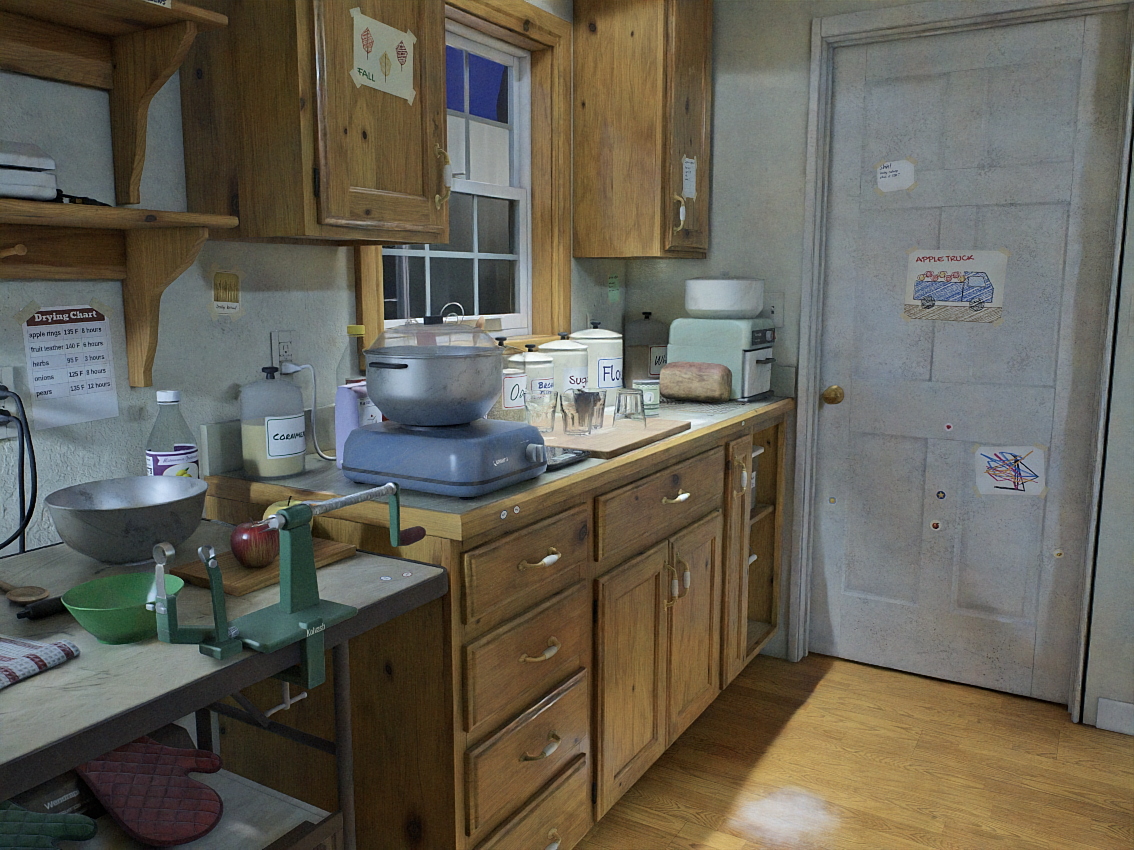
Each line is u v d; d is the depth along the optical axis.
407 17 1.721
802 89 2.869
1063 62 2.580
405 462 1.607
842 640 3.115
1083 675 2.776
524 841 1.717
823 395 2.980
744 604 2.725
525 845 1.721
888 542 2.998
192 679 0.993
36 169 1.288
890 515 2.984
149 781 1.298
